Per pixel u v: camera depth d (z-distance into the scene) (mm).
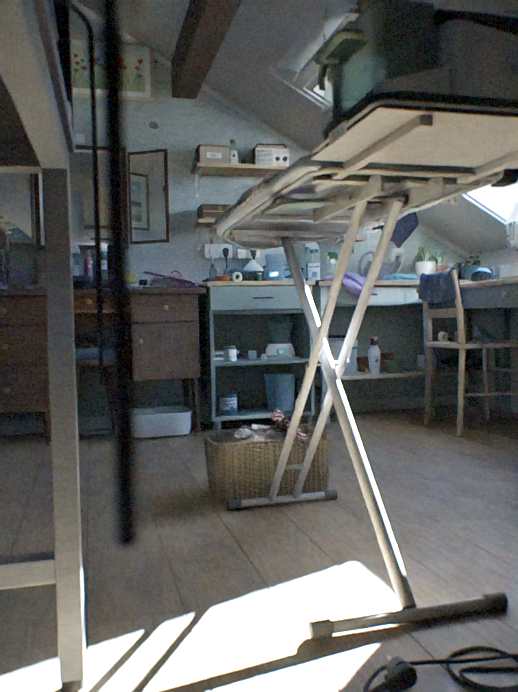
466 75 900
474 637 1165
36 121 765
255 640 1174
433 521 1831
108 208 191
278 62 3119
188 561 1571
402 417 3750
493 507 1950
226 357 3443
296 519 1881
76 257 3566
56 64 695
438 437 3101
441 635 1176
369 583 1414
